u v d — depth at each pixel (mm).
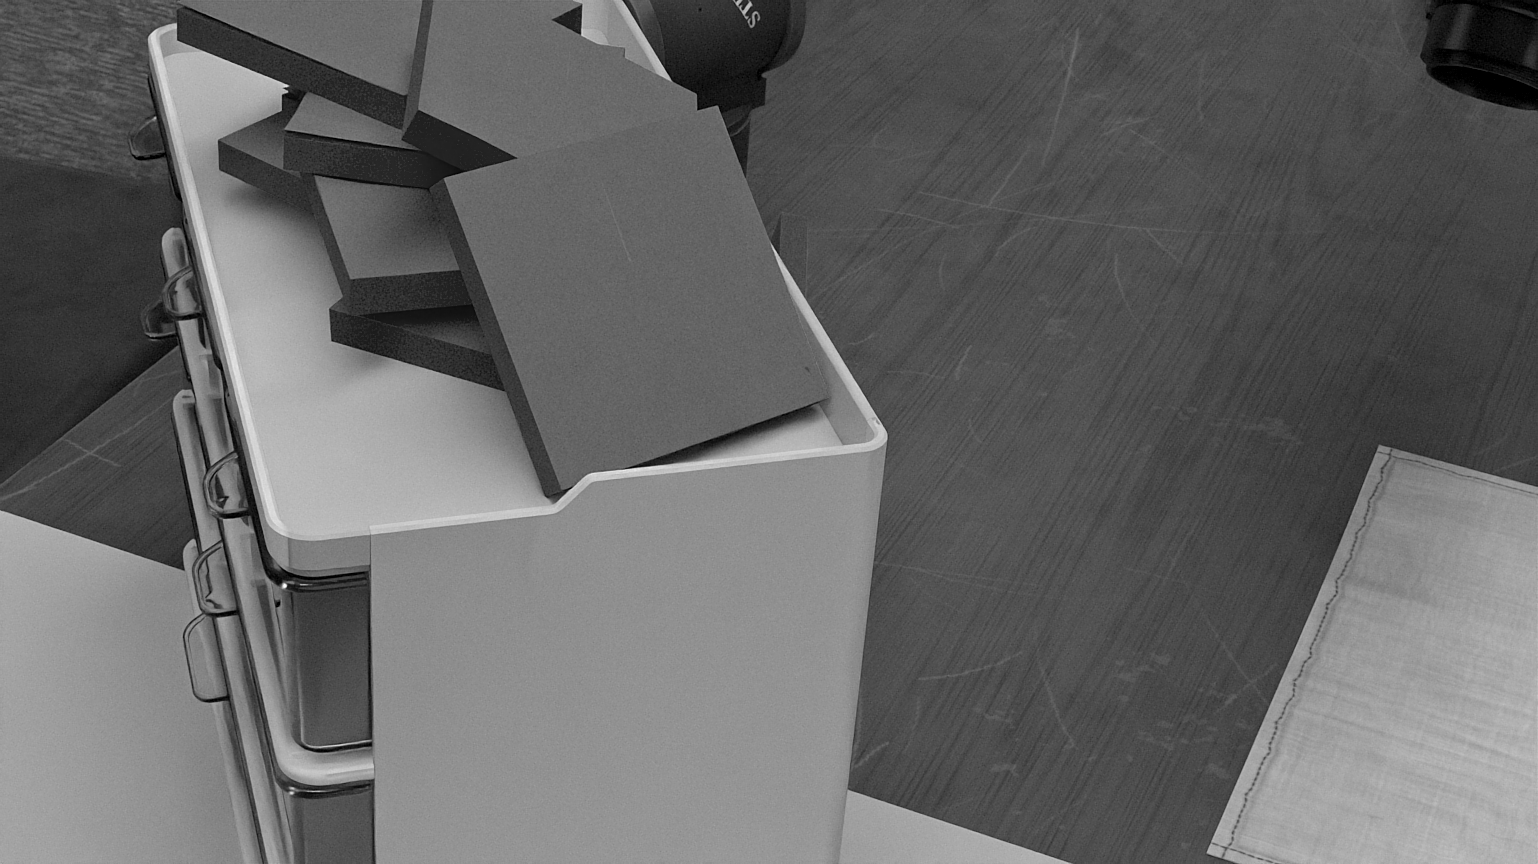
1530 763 828
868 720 824
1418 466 972
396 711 590
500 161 611
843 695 628
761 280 621
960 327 1036
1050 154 1172
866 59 1243
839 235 1093
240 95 751
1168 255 1099
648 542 584
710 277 614
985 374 1007
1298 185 1164
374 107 655
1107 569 903
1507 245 1129
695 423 604
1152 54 1272
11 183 1678
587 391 591
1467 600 901
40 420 1451
